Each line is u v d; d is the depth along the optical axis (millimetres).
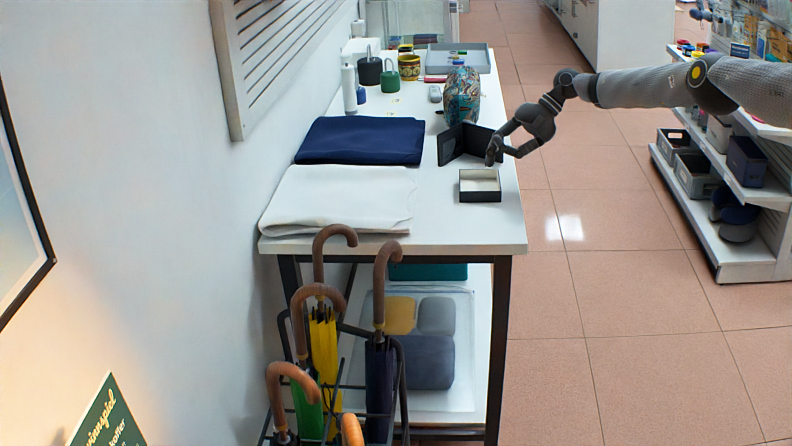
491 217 1409
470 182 1554
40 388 611
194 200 1079
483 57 2530
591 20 4736
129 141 842
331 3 2063
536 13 7204
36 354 611
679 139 3322
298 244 1370
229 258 1251
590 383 2037
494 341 1495
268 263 1510
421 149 1742
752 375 1936
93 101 739
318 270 1301
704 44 2950
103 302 769
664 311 2321
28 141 604
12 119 571
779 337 2079
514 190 1513
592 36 4754
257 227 1430
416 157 1639
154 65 907
